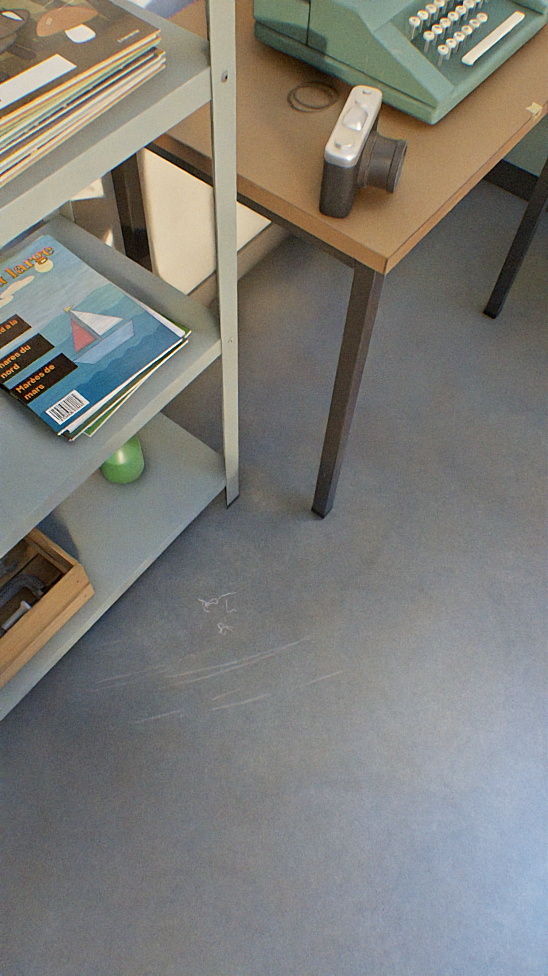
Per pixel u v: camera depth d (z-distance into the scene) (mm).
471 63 926
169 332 991
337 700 1273
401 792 1204
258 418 1555
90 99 626
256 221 1677
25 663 1161
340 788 1204
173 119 684
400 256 847
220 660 1301
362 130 800
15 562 1236
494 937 1108
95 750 1221
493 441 1545
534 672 1308
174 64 683
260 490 1471
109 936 1094
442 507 1465
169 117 678
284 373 1616
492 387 1615
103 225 1269
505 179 1909
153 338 985
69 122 622
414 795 1202
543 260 1811
